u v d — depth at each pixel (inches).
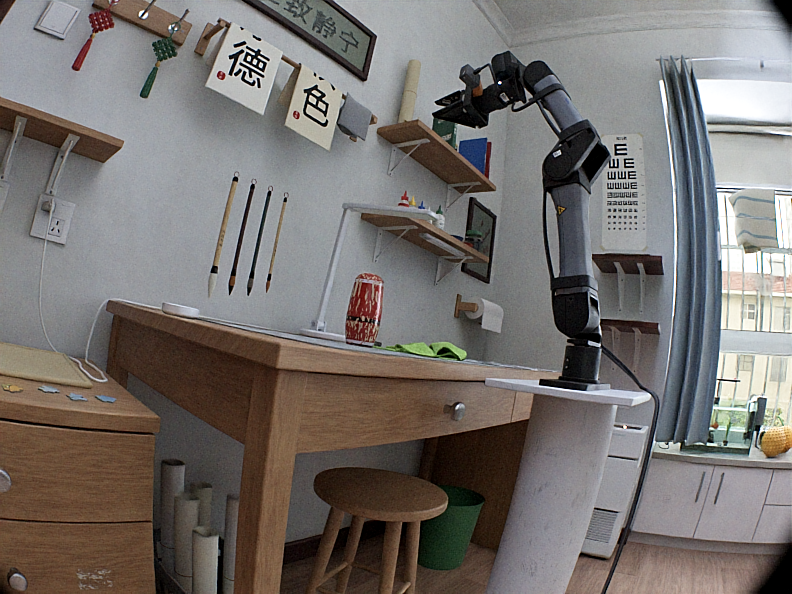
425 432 24.51
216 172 38.61
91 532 15.43
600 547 51.32
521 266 81.22
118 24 28.15
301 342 19.91
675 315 56.40
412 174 62.40
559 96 28.75
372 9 53.82
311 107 42.38
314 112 42.78
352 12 50.82
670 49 65.50
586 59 78.29
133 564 16.95
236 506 27.74
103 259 30.63
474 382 28.86
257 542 15.17
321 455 50.75
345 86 50.96
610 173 72.43
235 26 34.24
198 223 37.59
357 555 51.48
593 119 75.98
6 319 23.90
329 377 18.46
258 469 15.78
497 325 75.68
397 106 59.11
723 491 47.73
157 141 33.49
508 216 84.89
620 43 73.24
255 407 16.52
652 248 65.46
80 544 14.79
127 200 31.94
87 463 15.88
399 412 22.44
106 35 27.54
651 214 66.35
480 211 78.44
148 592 17.29
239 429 17.33
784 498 39.24
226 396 18.32
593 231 73.17
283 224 45.30
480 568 50.27
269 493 15.69
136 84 30.94
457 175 65.59
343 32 49.47
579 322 25.05
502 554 23.39
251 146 41.40
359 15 51.90
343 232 46.76
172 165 34.96
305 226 47.66
